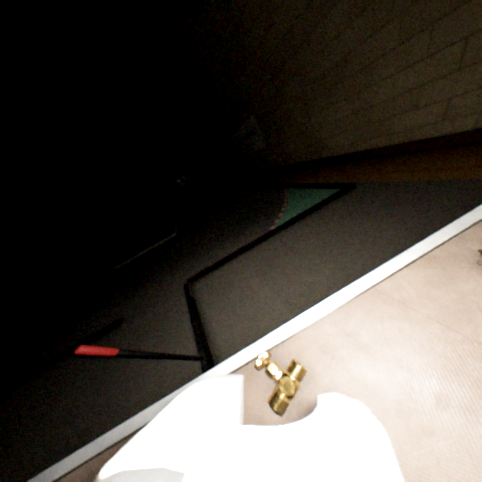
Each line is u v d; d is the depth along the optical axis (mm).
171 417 60
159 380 962
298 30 1761
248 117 3499
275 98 2632
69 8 4385
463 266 197
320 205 1713
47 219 10675
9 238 10524
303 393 171
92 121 8921
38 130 7770
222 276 1534
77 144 9215
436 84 1357
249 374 207
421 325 172
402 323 180
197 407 66
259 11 1898
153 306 1657
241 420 99
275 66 2241
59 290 4601
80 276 4886
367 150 2160
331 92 1975
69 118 8095
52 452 903
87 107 8089
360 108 1879
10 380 1755
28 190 9565
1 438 1152
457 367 140
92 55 5814
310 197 2053
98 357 1394
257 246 1686
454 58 1209
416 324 174
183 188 12646
